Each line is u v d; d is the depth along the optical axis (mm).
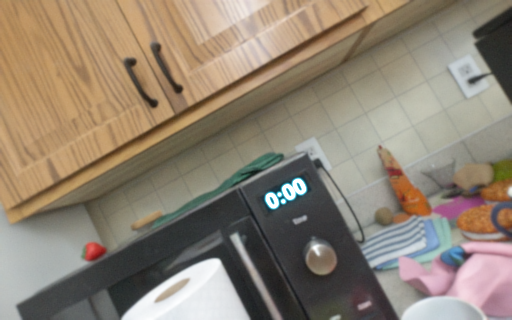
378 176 804
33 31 586
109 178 715
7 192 583
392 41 807
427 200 688
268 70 549
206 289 271
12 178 583
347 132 817
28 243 644
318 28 519
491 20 434
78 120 573
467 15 787
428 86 795
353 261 370
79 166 567
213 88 539
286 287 379
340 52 683
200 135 778
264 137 844
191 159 867
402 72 803
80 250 772
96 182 686
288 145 835
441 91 790
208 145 862
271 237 383
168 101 552
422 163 780
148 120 552
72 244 757
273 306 338
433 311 313
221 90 549
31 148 583
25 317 421
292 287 399
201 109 562
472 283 331
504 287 321
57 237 725
